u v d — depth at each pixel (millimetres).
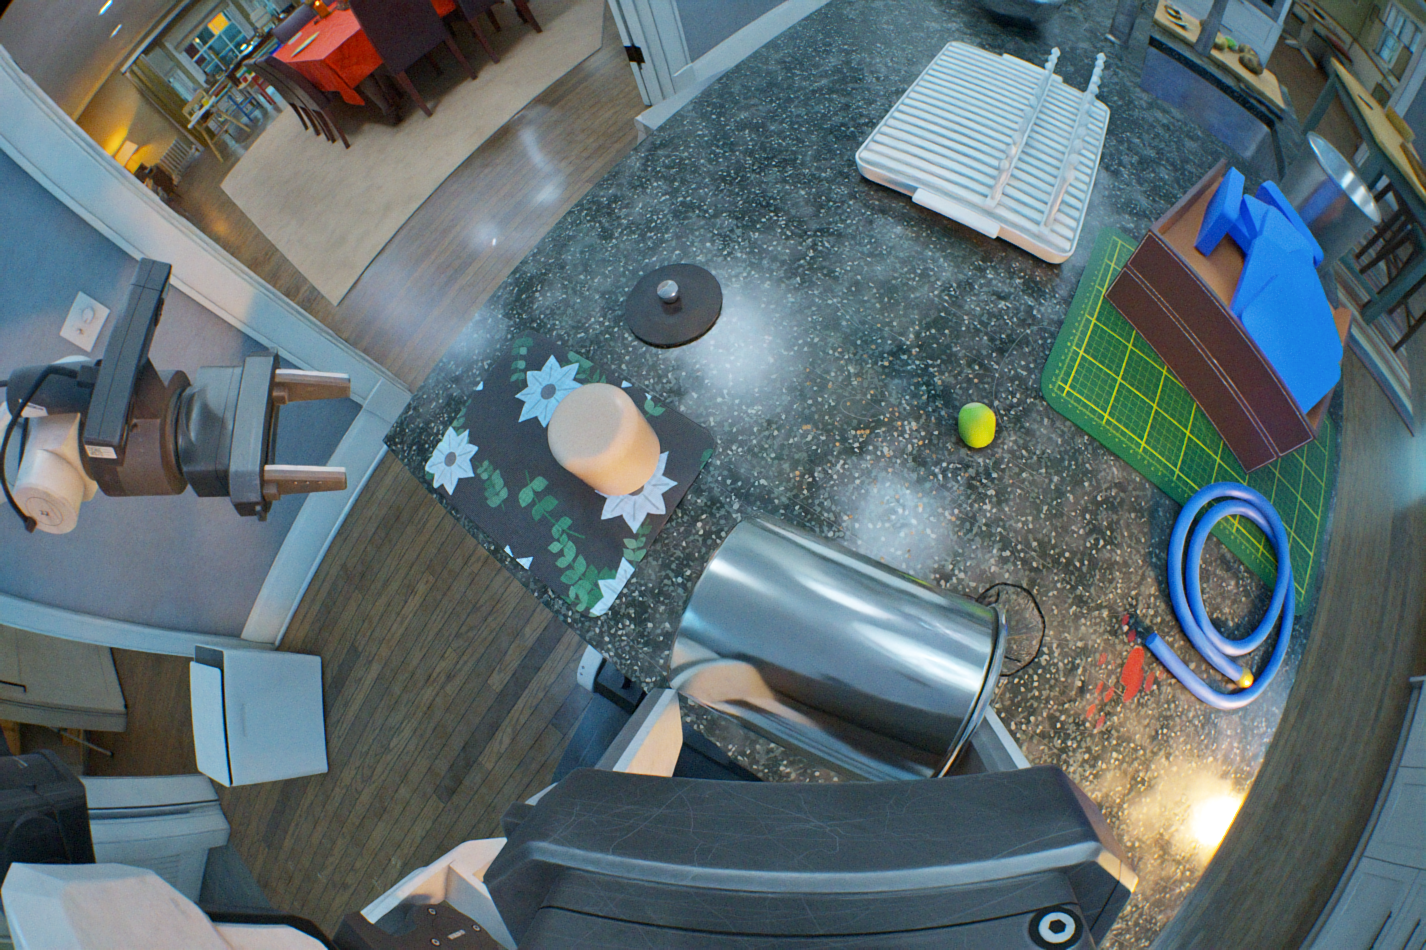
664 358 518
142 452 196
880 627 127
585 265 571
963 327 477
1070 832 59
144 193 558
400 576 1532
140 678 1716
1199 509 384
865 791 80
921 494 442
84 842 101
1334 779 747
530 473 507
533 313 564
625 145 1891
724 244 546
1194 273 325
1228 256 373
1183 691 347
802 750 134
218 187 3215
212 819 1323
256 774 1069
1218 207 332
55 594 602
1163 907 281
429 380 568
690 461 482
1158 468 403
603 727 1149
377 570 1555
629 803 80
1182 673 341
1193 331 364
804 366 492
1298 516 350
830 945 51
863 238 522
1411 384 950
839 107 588
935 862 61
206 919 130
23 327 347
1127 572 389
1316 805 749
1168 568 376
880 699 120
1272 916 654
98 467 173
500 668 1399
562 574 474
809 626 130
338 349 1300
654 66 1687
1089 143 486
